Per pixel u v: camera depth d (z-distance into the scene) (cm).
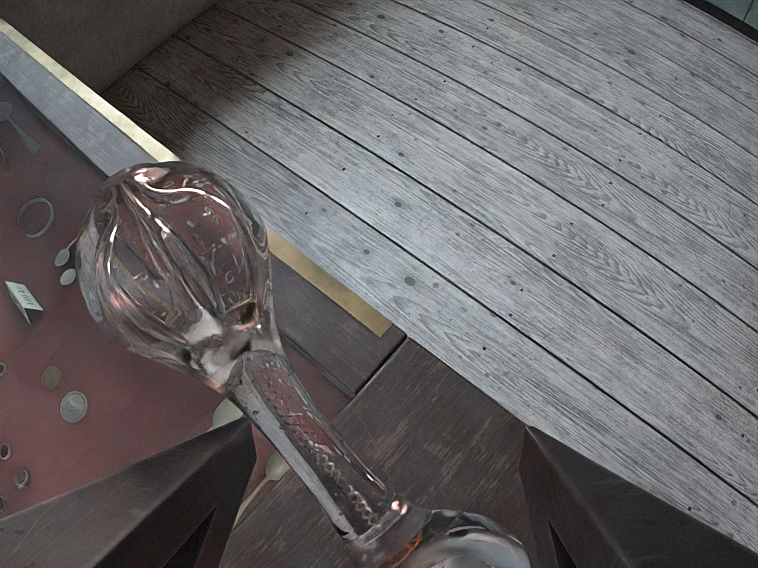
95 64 179.9
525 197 156.1
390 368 44.4
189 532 7.8
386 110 173.0
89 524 6.1
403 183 160.9
